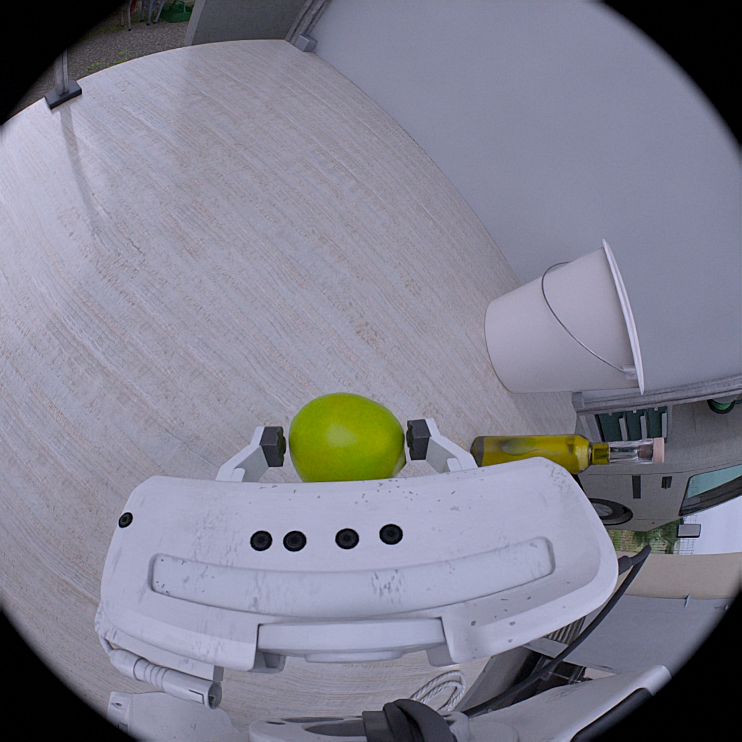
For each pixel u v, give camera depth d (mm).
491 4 184
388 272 391
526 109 343
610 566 53
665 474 1224
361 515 91
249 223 287
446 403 412
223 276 263
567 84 253
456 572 72
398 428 152
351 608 64
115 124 185
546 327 387
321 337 316
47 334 152
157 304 222
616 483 1643
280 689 191
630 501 1664
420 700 282
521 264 616
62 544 125
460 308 473
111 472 175
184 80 240
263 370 274
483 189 534
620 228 394
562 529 76
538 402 602
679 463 1084
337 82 430
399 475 343
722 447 807
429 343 412
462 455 124
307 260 322
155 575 63
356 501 96
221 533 81
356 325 345
